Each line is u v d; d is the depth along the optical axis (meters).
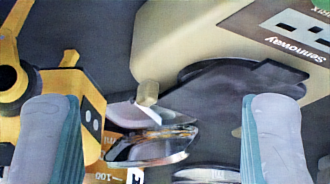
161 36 0.482
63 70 0.515
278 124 0.222
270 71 0.472
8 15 0.522
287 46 0.467
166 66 0.501
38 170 0.210
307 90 0.513
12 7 0.543
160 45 0.483
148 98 0.513
